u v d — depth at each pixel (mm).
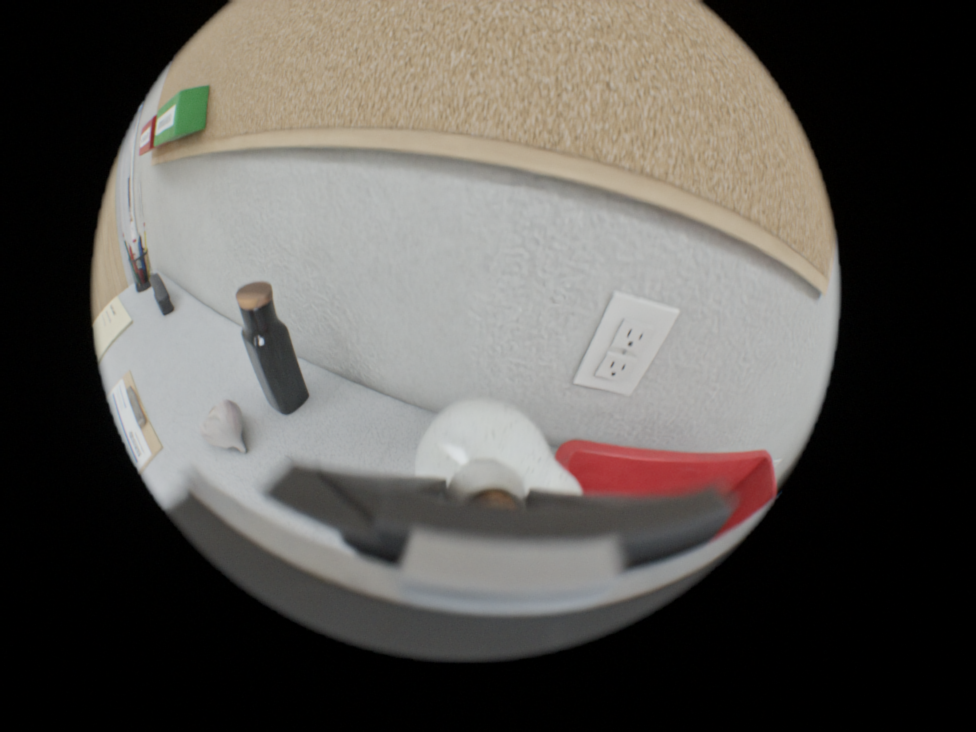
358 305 332
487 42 163
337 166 257
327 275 325
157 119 209
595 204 211
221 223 350
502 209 235
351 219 281
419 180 243
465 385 342
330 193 273
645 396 278
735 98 118
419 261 281
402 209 260
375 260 295
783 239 147
